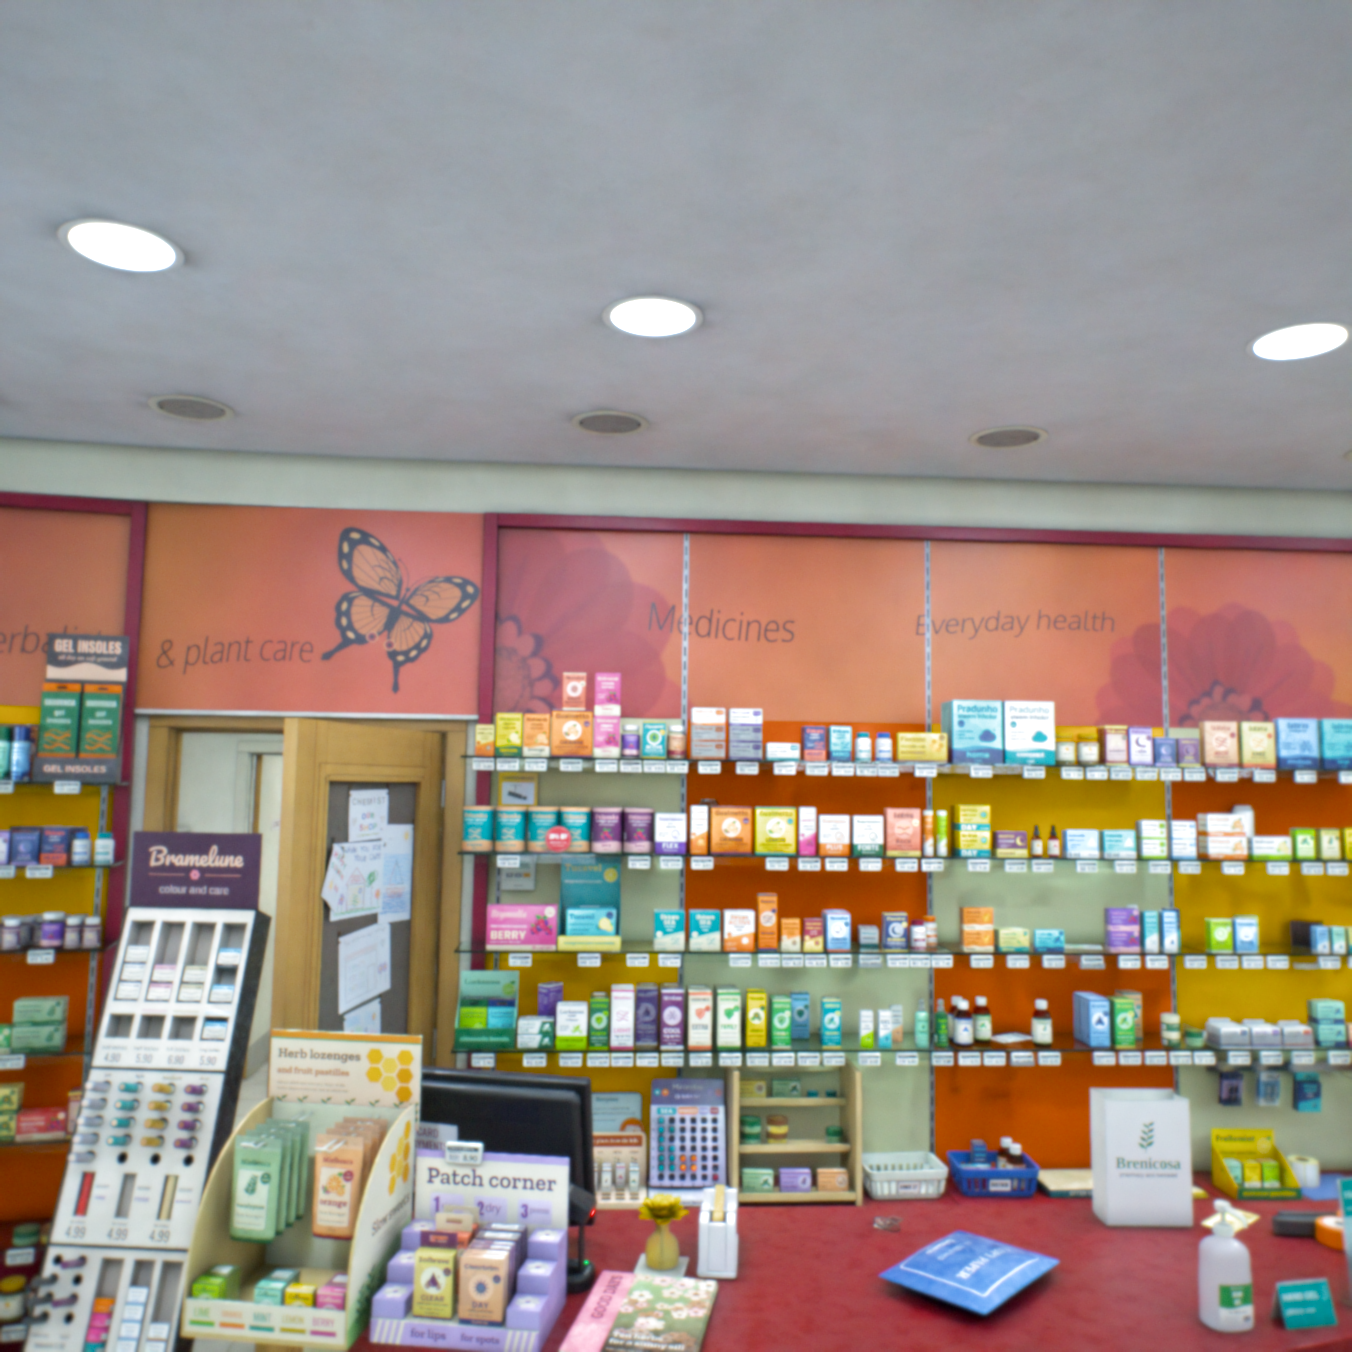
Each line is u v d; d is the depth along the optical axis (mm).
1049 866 3624
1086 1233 2329
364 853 3305
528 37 1664
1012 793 3910
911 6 1587
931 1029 3812
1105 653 3984
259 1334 1830
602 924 3546
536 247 2318
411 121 1881
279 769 7837
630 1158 3583
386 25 1642
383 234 2271
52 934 3393
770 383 3083
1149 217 2161
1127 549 4028
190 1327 1847
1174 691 3988
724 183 2061
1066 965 3864
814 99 1805
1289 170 1991
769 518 3940
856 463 3834
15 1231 3306
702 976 3774
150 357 2956
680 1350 1788
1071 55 1688
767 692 3884
